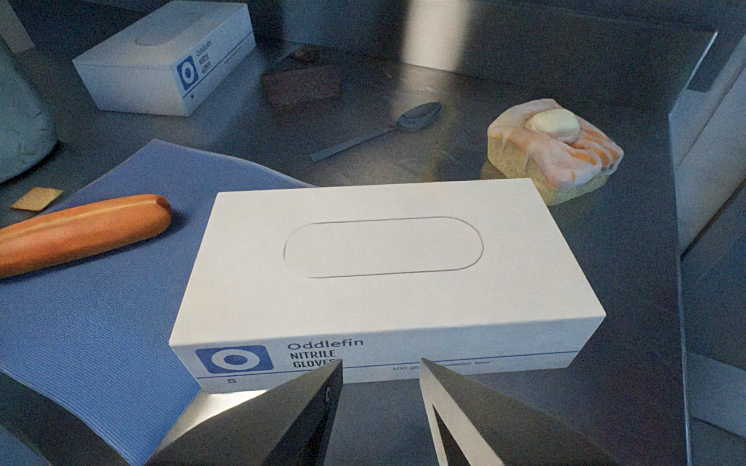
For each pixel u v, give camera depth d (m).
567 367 0.266
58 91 0.552
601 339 0.281
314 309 0.222
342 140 0.462
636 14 0.477
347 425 0.241
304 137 0.467
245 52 0.631
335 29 0.628
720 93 0.496
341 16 0.609
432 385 0.118
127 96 0.491
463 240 0.259
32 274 0.322
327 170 0.421
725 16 0.444
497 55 0.546
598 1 0.485
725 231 0.592
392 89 0.553
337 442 0.234
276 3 0.645
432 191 0.294
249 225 0.269
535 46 0.517
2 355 0.272
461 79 0.574
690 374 0.963
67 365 0.267
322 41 0.653
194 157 0.436
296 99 0.522
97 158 0.438
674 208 0.378
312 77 0.513
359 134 0.471
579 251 0.339
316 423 0.103
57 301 0.303
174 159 0.434
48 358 0.270
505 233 0.264
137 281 0.317
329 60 0.522
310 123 0.489
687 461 0.226
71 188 0.401
